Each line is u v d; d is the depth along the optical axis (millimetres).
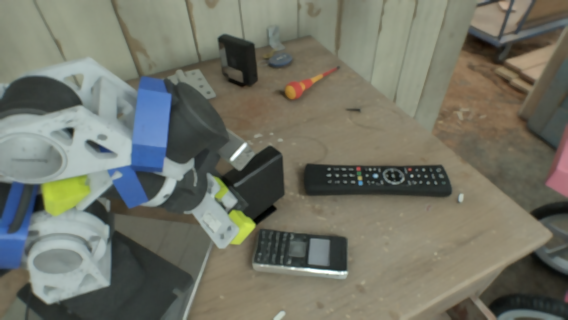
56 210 264
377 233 468
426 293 406
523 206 1534
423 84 1271
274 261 423
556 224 1459
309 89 728
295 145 603
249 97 715
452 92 2194
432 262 434
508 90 2179
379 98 695
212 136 277
